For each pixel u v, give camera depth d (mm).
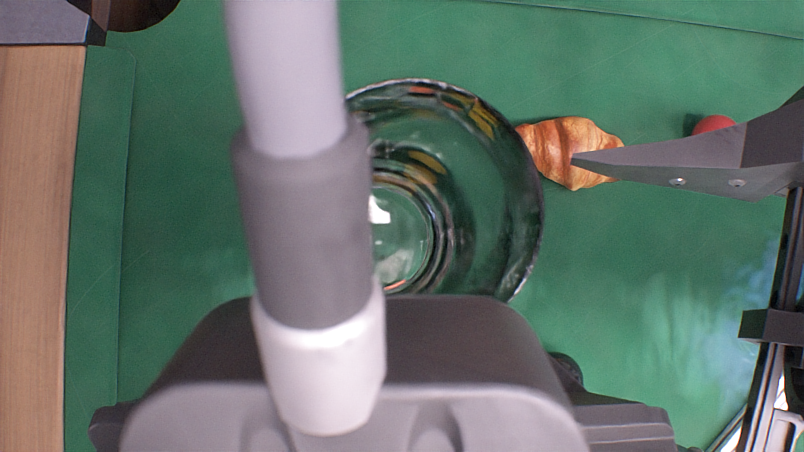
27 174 497
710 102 597
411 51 575
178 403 57
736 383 574
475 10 584
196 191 548
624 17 597
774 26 569
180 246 542
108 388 489
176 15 560
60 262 494
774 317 185
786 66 610
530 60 584
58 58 508
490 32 583
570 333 565
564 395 62
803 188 199
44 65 506
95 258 496
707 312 578
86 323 491
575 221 574
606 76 590
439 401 57
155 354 532
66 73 507
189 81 556
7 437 476
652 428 137
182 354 66
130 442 58
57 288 491
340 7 573
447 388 57
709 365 573
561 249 571
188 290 540
